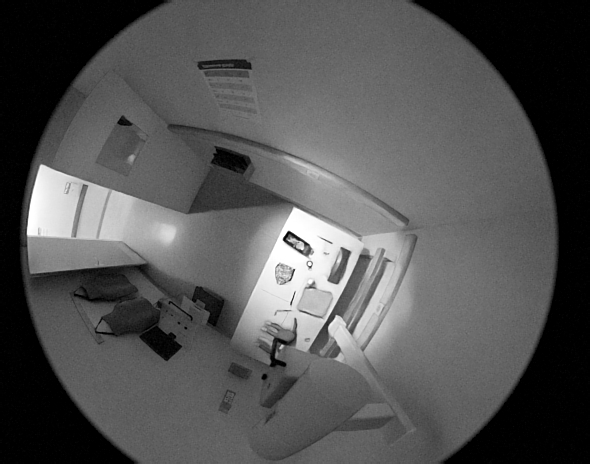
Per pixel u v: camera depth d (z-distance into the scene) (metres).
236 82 0.445
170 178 1.468
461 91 0.113
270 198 2.136
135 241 2.118
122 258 1.637
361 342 0.941
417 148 0.409
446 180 0.429
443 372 0.297
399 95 0.263
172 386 0.756
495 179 0.211
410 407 0.307
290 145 0.855
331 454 0.351
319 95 0.420
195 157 1.694
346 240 1.319
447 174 0.399
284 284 1.308
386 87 0.263
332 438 0.472
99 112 0.303
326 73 0.310
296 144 0.821
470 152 0.238
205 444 0.385
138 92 0.473
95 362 0.360
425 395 0.293
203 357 1.349
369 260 1.564
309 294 1.281
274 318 1.298
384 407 0.288
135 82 0.361
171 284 2.097
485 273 0.321
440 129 0.268
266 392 0.350
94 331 0.555
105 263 1.216
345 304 1.605
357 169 0.781
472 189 0.342
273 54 0.279
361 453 0.254
